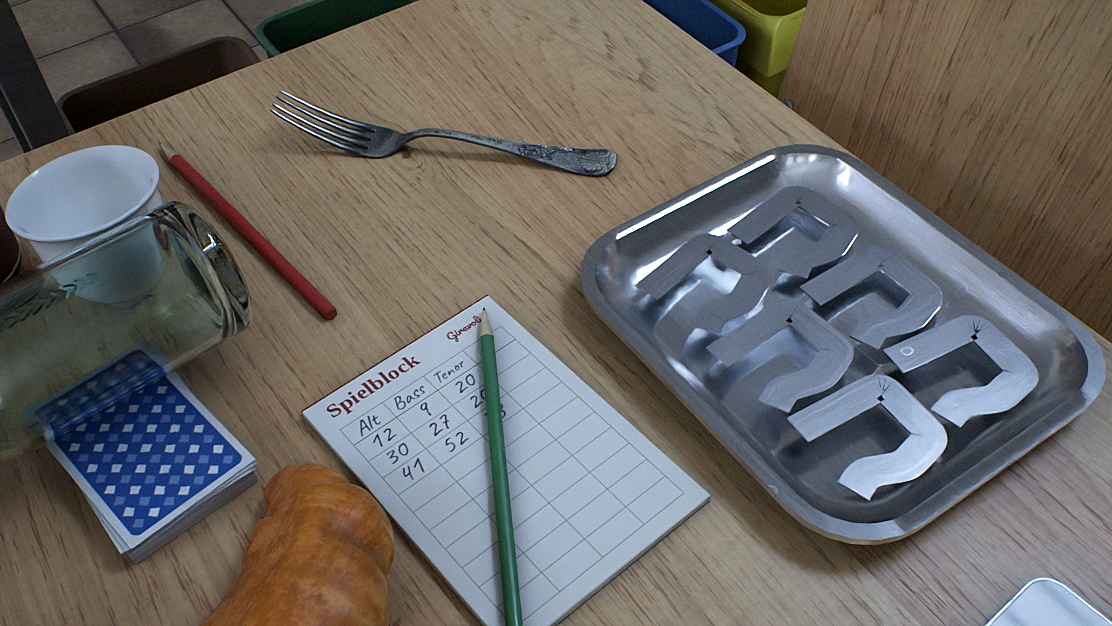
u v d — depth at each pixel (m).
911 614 0.404
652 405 0.472
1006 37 0.599
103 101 1.104
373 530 0.388
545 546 0.423
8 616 0.416
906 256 0.523
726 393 0.474
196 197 0.572
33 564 0.431
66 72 1.910
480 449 0.454
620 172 0.574
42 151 0.602
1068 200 0.605
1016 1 0.587
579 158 0.580
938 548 0.422
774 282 0.517
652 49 0.646
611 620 0.407
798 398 0.458
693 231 0.535
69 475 0.458
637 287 0.505
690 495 0.436
